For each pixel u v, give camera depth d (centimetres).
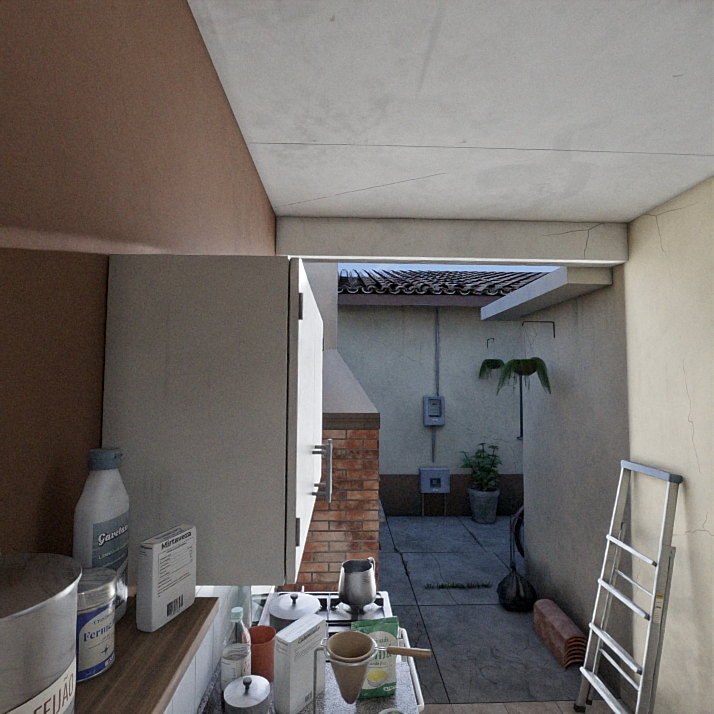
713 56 117.9
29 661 30.2
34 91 52.1
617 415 253.7
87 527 52.9
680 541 204.2
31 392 52.4
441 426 590.1
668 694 209.3
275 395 68.7
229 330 69.1
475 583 387.7
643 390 231.6
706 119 146.9
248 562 67.1
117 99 71.5
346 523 260.9
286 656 119.9
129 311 68.8
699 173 185.6
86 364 63.8
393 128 155.2
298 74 127.6
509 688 253.8
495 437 591.4
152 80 84.4
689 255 200.6
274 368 69.0
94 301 65.8
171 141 94.3
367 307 596.8
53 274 56.3
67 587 33.2
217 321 69.1
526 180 194.8
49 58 54.7
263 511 67.6
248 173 170.4
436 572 410.1
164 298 69.1
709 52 116.5
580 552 291.4
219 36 113.2
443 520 563.1
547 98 137.5
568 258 243.5
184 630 54.8
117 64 71.3
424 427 589.4
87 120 63.2
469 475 586.1
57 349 57.2
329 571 259.3
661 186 198.8
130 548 66.7
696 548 194.7
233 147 147.0
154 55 85.1
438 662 277.9
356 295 541.8
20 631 29.8
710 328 188.7
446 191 207.1
